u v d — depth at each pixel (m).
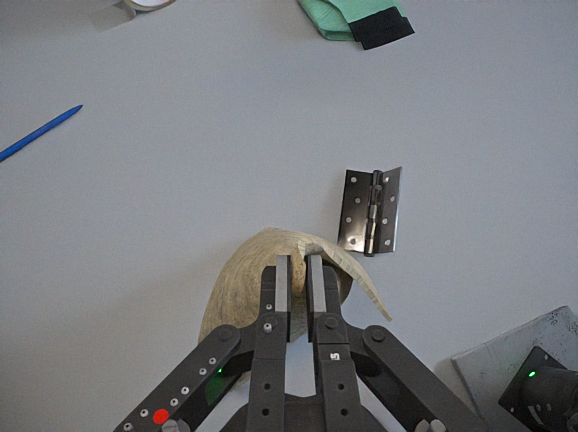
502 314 0.485
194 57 0.554
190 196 0.509
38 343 0.464
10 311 0.471
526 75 0.561
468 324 0.481
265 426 0.134
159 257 0.490
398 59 0.561
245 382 0.394
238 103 0.540
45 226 0.495
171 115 0.533
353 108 0.542
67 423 0.445
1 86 0.537
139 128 0.528
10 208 0.499
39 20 0.562
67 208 0.501
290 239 0.265
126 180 0.511
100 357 0.462
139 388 0.456
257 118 0.535
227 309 0.309
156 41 0.558
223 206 0.507
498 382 0.456
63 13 0.565
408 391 0.152
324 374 0.149
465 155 0.531
